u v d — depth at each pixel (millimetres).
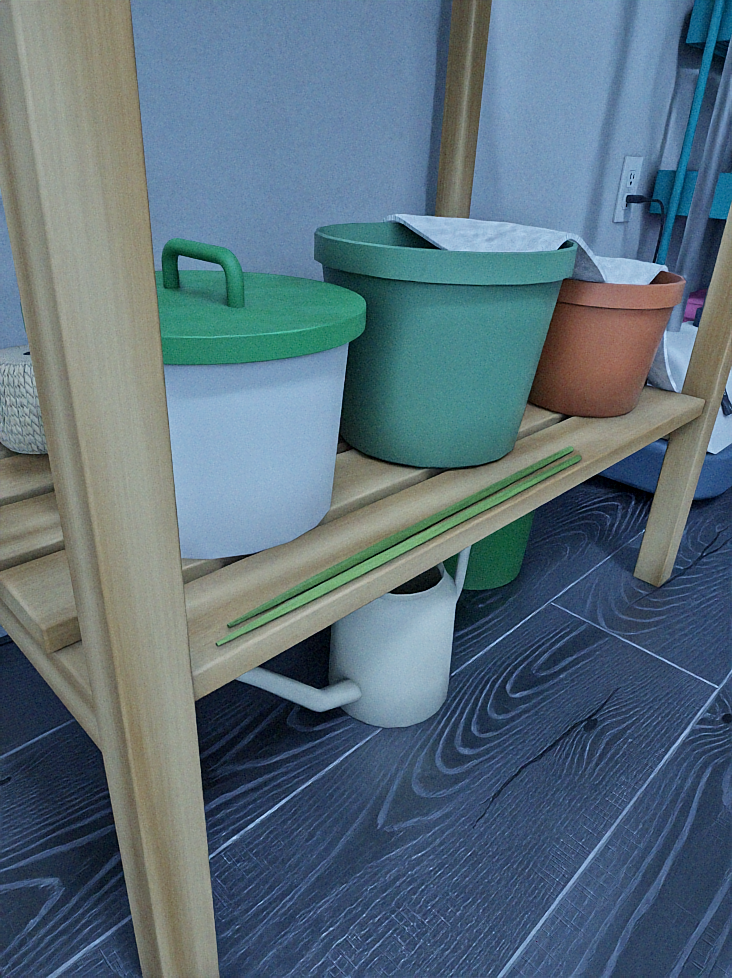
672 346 950
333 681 620
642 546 818
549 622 748
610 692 653
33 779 536
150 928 354
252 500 384
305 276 816
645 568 823
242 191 717
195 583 373
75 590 276
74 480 240
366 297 467
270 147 722
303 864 481
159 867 330
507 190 1038
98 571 250
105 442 231
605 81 1125
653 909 463
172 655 288
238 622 339
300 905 455
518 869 485
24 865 472
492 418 506
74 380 217
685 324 1085
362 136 805
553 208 1145
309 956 426
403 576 408
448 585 588
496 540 764
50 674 365
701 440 733
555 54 1008
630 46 1142
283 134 728
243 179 713
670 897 471
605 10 1058
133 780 298
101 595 255
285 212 764
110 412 229
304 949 430
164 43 610
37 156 188
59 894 455
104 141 198
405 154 863
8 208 211
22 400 492
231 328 337
